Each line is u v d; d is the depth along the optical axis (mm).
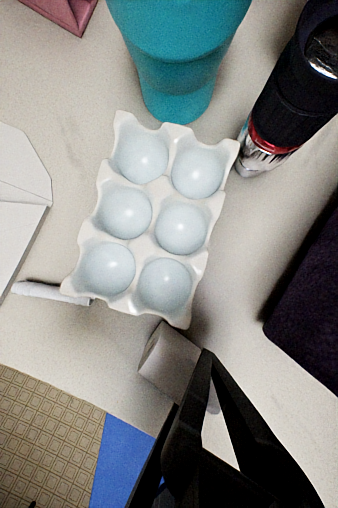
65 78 166
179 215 145
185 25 90
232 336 148
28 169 161
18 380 1024
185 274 138
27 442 1003
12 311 153
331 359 86
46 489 987
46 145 163
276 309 132
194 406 67
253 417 78
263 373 146
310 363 93
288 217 154
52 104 165
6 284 149
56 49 168
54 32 169
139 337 149
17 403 1016
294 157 157
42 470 993
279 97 87
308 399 144
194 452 54
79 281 124
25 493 988
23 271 155
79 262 127
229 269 152
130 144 142
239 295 150
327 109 83
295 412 143
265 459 66
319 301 106
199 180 153
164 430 108
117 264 151
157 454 98
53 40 169
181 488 57
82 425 1001
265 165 125
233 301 150
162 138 132
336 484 140
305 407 144
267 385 145
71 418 1005
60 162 161
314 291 113
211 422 144
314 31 80
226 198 156
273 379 145
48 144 163
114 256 148
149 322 150
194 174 152
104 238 126
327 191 155
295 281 131
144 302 127
